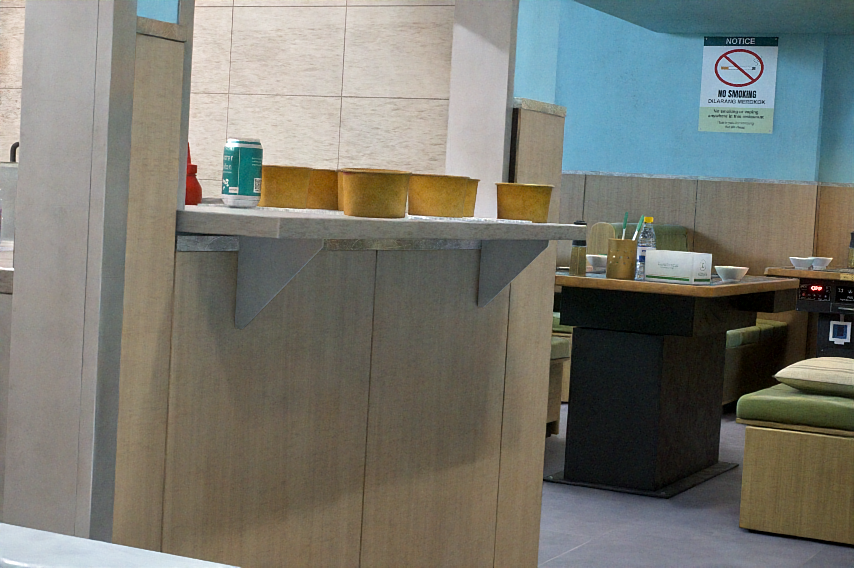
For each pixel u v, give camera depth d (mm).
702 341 5846
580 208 9076
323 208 2829
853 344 7417
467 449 3050
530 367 3308
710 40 8726
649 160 8903
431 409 2893
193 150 3649
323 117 3490
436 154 3366
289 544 2469
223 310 2254
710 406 6007
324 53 3486
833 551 4679
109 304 2012
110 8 1976
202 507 2243
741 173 8667
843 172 8496
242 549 2347
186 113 2165
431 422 2897
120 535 2075
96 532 2022
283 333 2406
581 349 5561
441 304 2898
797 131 8523
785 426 4850
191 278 2177
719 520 5054
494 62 3143
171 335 2148
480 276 3037
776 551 4633
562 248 9131
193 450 2212
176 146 2123
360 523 2677
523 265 2996
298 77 3517
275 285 2249
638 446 5473
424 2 3372
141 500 2111
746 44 8636
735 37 8663
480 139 3161
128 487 2083
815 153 8482
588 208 9054
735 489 5645
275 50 3543
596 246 7717
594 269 6016
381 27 3420
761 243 8604
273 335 2381
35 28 2031
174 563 555
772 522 4842
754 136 8630
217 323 2243
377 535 2737
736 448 6644
